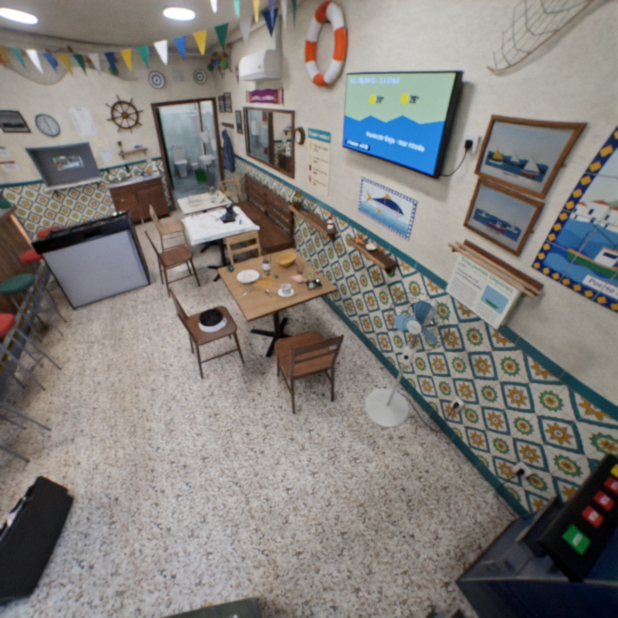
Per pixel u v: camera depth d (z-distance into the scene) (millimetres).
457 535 1610
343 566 1507
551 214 1084
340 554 1558
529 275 1258
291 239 3662
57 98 3792
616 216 902
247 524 1688
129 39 3429
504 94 1081
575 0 858
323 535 1645
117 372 2597
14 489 1751
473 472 1919
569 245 1054
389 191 1948
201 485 1868
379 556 1544
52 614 1334
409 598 1385
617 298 963
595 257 986
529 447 1488
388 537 1625
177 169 7742
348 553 1562
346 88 1802
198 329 2440
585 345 1106
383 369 2698
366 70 1697
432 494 1820
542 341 1284
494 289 1339
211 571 1471
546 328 1249
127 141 4581
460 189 1455
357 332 2992
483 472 1875
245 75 2963
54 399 2316
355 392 2506
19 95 3618
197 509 1740
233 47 3441
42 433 2064
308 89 2334
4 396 2299
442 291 1823
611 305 984
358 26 1613
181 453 2042
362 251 2257
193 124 6485
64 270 2946
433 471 1948
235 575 1462
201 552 1544
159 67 4144
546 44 930
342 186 2425
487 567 1268
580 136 922
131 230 3156
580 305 1084
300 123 2653
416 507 1760
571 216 1016
